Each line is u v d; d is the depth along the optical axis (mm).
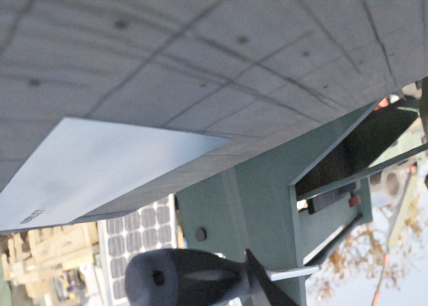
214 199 446
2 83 76
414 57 164
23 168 143
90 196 257
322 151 352
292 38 113
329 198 563
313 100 197
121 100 119
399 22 116
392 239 1296
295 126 250
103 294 8321
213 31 95
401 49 147
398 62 167
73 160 161
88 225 1870
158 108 139
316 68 147
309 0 91
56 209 263
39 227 328
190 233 474
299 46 121
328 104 216
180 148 207
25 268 2754
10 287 7624
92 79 97
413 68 185
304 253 519
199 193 462
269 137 259
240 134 223
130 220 2037
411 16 111
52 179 178
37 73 81
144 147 181
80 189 224
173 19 83
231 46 107
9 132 104
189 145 207
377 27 117
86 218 367
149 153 196
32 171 152
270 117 205
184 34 92
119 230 1955
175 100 136
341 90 192
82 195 244
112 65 94
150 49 94
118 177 227
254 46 112
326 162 717
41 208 240
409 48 148
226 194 433
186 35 93
